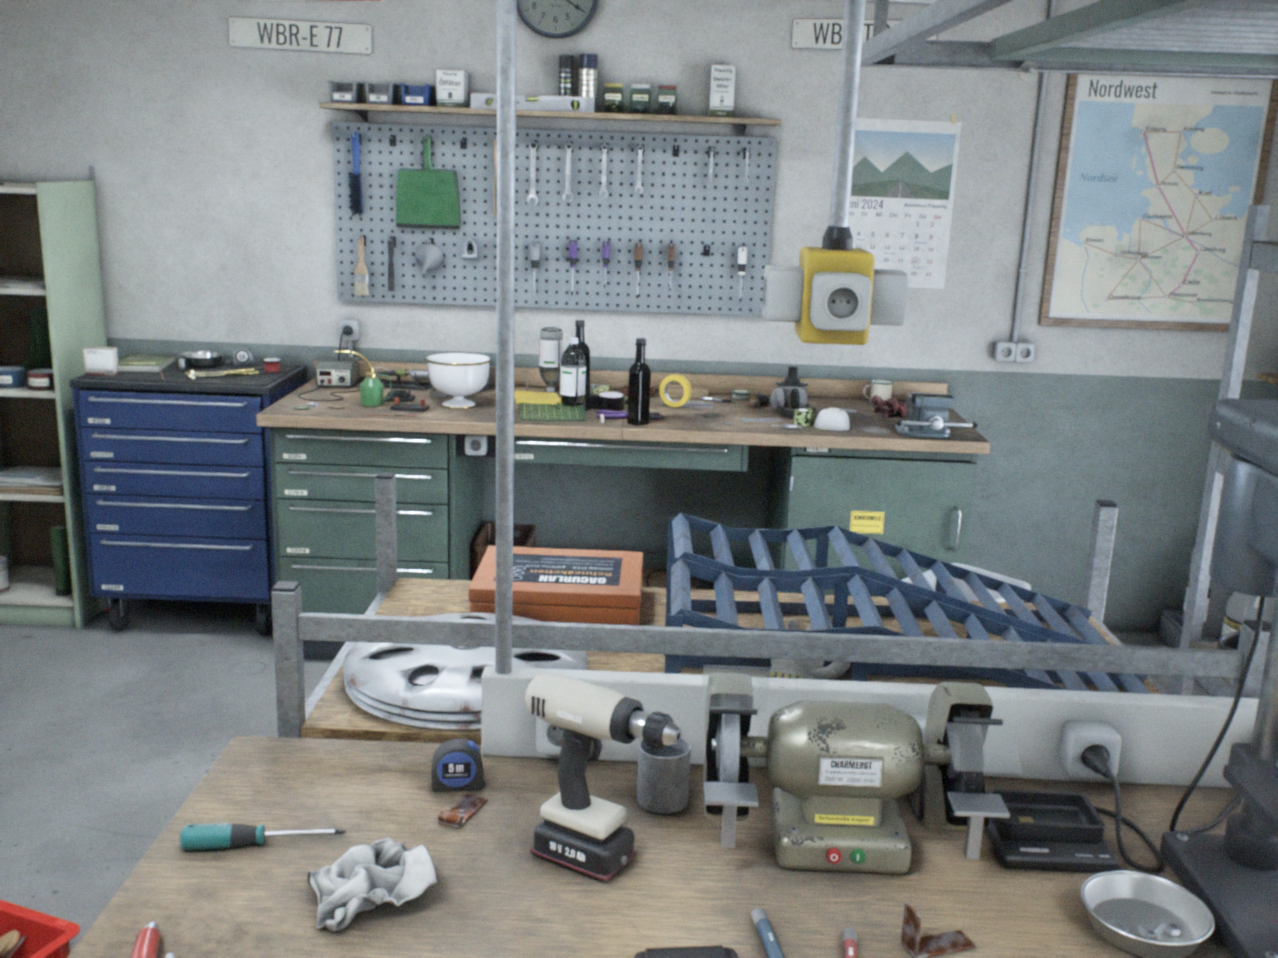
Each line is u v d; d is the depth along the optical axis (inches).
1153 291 180.66
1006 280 181.02
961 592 88.62
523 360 185.47
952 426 167.73
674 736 57.54
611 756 72.23
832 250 63.33
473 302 182.42
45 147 179.15
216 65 175.78
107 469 169.82
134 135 178.45
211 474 169.61
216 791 67.63
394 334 184.89
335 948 54.87
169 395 168.53
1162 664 73.42
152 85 176.66
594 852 60.12
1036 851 63.05
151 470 169.93
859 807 62.05
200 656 172.51
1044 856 62.72
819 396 184.88
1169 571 191.69
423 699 75.80
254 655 173.43
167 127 178.07
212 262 182.78
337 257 181.18
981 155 176.67
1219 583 62.62
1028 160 176.71
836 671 83.31
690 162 176.74
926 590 86.34
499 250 65.31
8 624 181.47
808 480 162.55
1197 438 186.34
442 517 164.88
